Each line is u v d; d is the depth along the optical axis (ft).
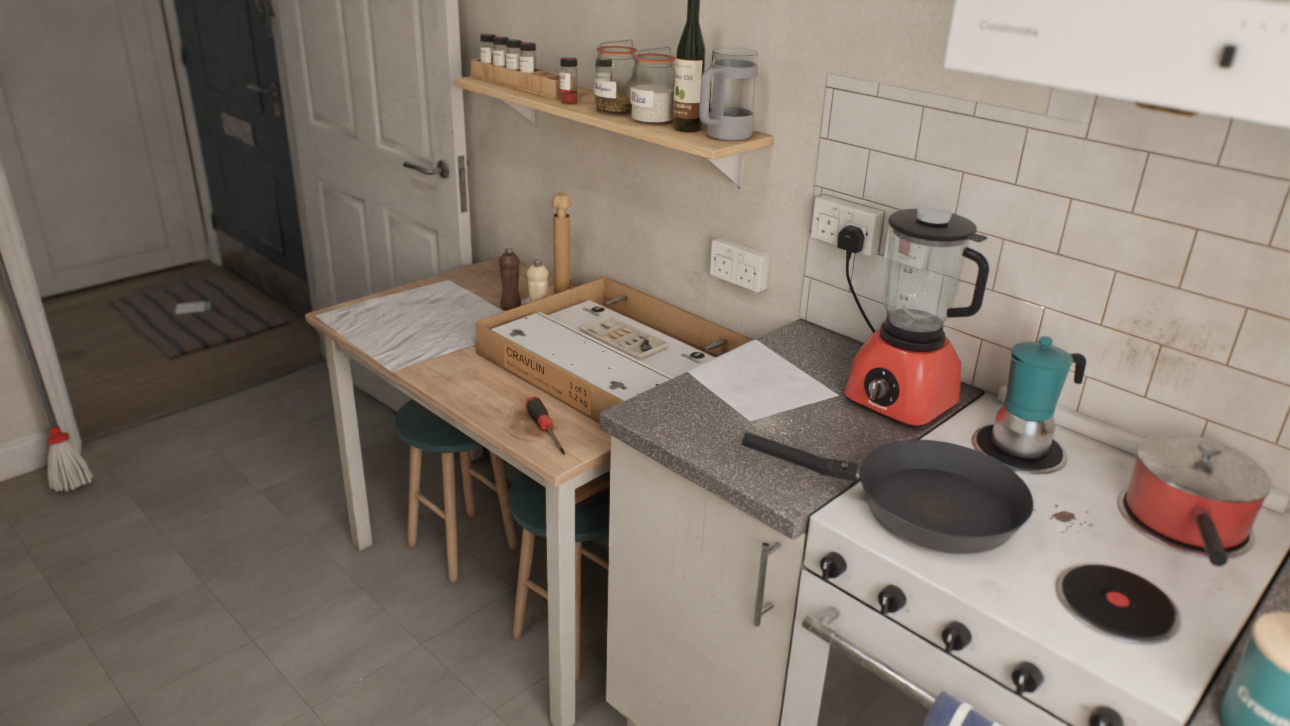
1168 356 5.190
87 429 10.760
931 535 4.443
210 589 8.482
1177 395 5.219
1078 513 4.902
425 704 7.404
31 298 9.453
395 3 8.742
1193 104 3.415
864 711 5.961
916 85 5.774
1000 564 4.512
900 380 5.538
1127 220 5.125
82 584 8.484
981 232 5.752
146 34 13.582
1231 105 3.333
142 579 8.569
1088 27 3.586
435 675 7.672
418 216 9.606
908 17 5.677
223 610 8.251
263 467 10.207
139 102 13.822
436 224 9.428
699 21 6.810
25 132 12.951
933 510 4.811
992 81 5.435
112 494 9.687
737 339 7.265
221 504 9.599
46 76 12.903
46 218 13.495
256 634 8.010
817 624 4.724
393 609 8.333
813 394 5.946
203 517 9.401
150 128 14.051
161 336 12.835
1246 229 4.735
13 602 8.253
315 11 9.718
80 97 13.281
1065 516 4.871
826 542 4.778
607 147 7.903
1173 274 5.043
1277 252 4.670
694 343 7.604
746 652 5.529
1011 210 5.569
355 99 9.721
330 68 9.868
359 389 11.782
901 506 4.832
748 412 5.716
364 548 9.035
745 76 6.279
